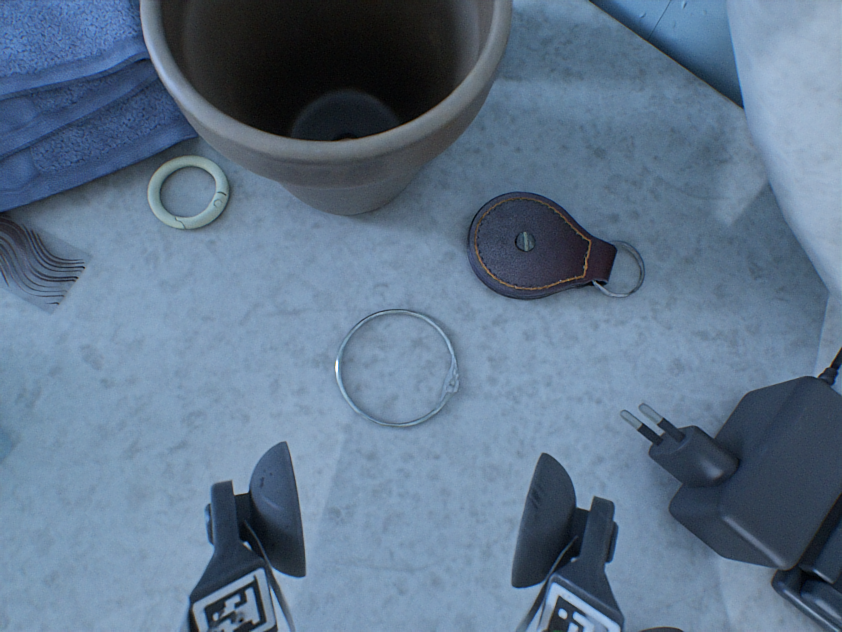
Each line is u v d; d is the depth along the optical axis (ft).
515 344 0.881
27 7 0.860
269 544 0.570
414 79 0.870
